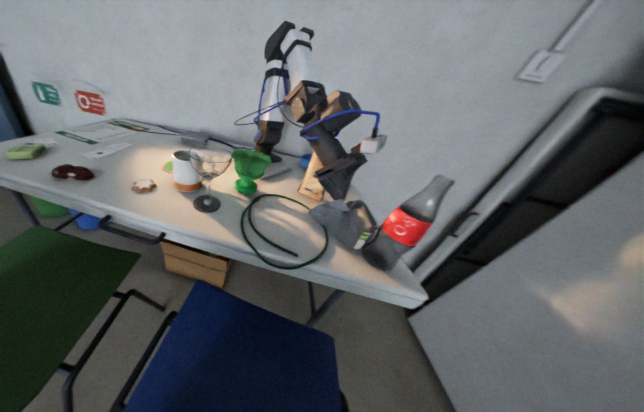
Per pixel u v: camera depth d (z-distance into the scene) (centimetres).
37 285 46.0
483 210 73.9
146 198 42.1
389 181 84.7
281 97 56.2
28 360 34.0
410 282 32.8
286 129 83.7
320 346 43.8
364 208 38.1
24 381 31.5
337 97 33.1
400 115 70.9
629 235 40.7
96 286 47.9
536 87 57.7
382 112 71.9
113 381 60.9
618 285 40.6
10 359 33.8
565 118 56.9
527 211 72.2
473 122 66.4
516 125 63.8
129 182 46.5
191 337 41.9
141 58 82.0
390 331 89.0
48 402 54.4
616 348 38.8
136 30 76.7
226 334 43.8
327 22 62.3
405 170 80.6
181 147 72.8
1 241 97.1
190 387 35.0
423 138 72.9
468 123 67.0
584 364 42.1
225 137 92.2
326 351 42.9
